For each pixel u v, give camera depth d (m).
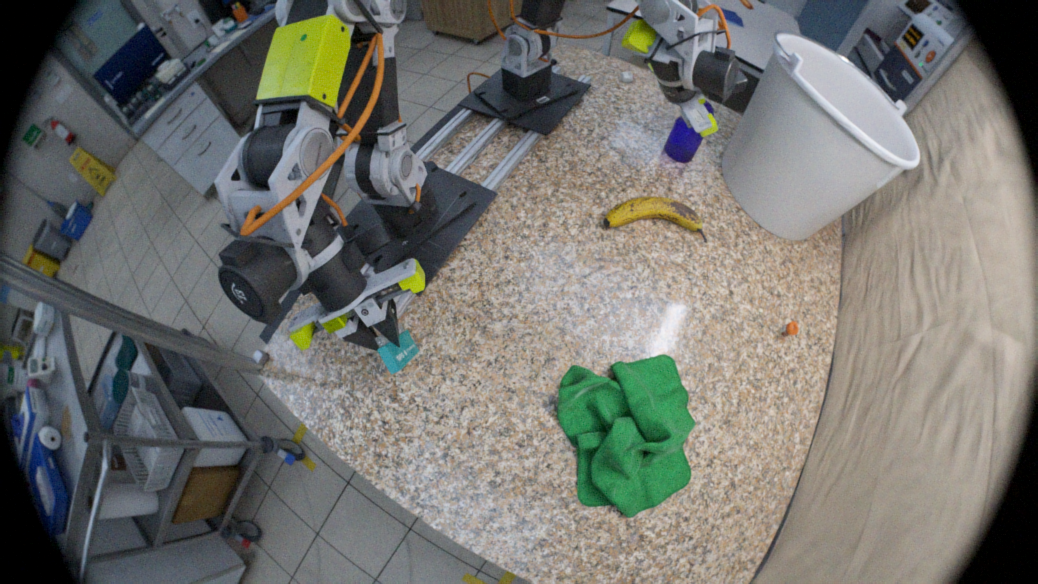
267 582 0.866
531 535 0.365
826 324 0.453
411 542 0.992
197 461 0.686
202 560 0.656
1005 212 0.124
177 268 1.456
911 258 0.302
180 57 2.159
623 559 0.346
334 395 0.436
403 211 0.442
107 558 0.297
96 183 1.756
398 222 0.452
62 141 1.270
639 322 0.468
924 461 0.169
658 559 0.341
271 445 0.942
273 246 0.224
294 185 0.207
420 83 1.903
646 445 0.354
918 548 0.120
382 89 0.298
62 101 1.075
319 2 0.184
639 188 0.556
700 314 0.470
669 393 0.422
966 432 0.130
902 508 0.168
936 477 0.144
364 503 1.045
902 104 0.280
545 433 0.417
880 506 0.199
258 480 1.050
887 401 0.268
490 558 0.353
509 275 0.499
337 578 0.912
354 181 0.367
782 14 1.255
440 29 2.041
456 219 0.507
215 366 1.236
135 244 1.566
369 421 0.423
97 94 1.436
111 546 0.375
